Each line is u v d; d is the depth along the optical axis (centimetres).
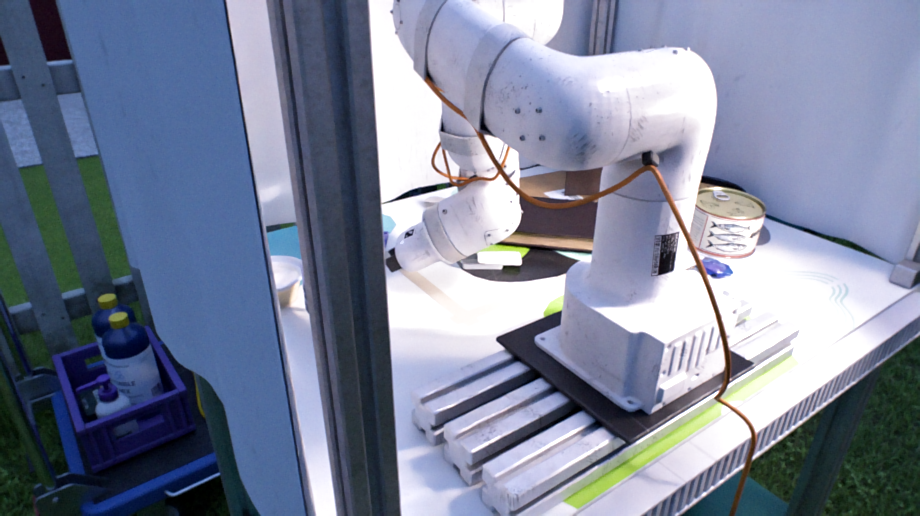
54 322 159.0
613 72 41.5
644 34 113.6
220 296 37.5
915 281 79.8
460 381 56.9
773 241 92.5
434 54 49.5
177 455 125.4
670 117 43.9
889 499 140.0
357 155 25.0
